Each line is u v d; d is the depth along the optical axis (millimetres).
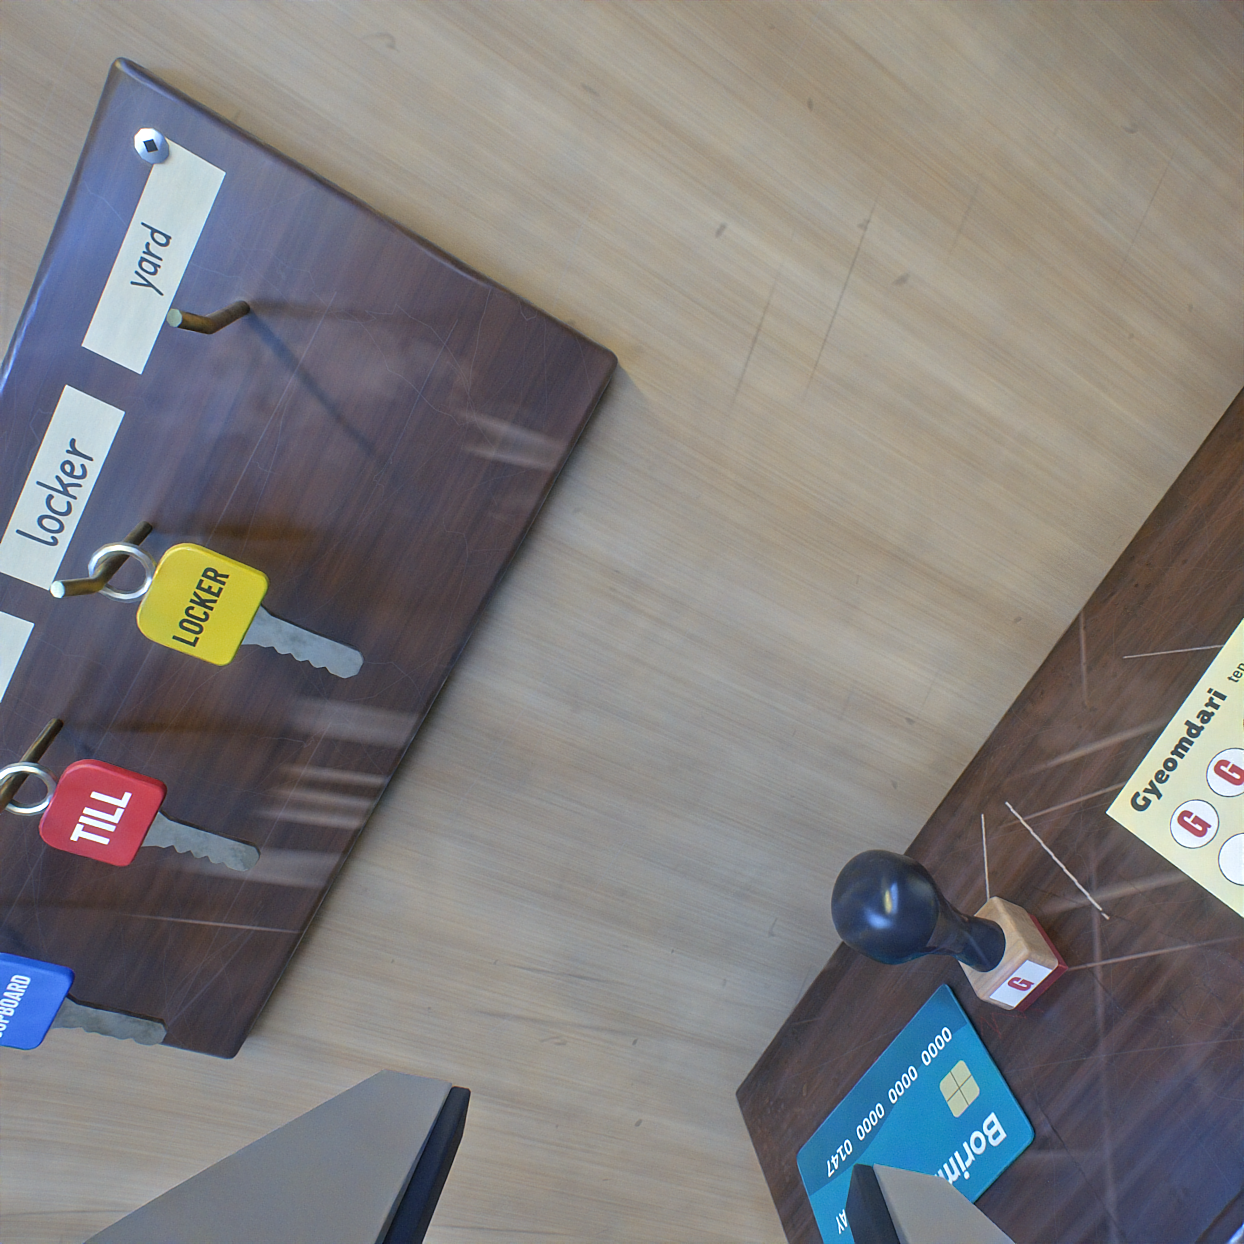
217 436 239
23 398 227
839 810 340
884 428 289
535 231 248
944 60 254
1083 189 274
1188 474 312
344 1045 331
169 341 229
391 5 224
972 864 322
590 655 296
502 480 258
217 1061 323
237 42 220
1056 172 271
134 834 239
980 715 337
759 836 336
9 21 212
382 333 238
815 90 250
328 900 309
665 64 240
